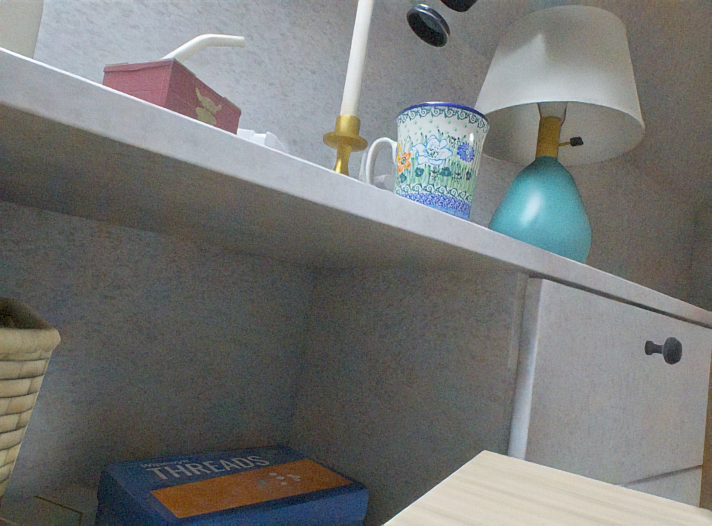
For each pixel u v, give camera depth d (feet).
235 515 1.130
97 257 1.719
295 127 2.323
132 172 0.883
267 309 2.147
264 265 2.133
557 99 2.004
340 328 2.074
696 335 2.250
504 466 1.056
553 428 1.464
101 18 1.792
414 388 1.688
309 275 2.282
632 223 4.733
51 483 1.647
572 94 2.002
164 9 1.932
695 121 4.644
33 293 1.602
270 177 0.847
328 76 2.437
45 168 0.958
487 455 1.130
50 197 1.328
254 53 2.181
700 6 3.703
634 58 3.781
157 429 1.862
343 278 2.117
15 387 0.767
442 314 1.645
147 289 1.827
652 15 3.570
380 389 1.820
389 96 2.698
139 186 1.001
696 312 2.243
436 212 1.117
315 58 2.386
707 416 3.431
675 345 1.793
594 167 4.219
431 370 1.641
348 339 2.019
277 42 2.252
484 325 1.505
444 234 1.136
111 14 1.813
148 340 1.834
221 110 0.999
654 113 4.319
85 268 1.696
